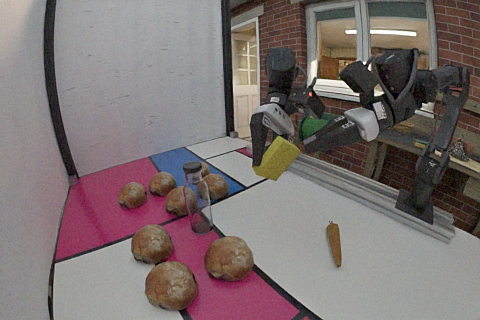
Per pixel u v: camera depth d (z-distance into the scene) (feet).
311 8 4.890
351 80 0.764
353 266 0.982
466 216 2.102
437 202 2.968
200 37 2.861
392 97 0.684
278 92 1.229
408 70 0.579
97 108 2.258
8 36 0.498
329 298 0.810
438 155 1.910
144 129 2.842
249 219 1.563
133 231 1.395
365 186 1.771
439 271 0.641
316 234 1.328
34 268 0.631
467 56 1.426
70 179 2.031
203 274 1.057
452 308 0.331
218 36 3.048
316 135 1.039
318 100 1.030
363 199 1.584
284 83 1.148
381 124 0.763
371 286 0.798
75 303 0.665
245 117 11.591
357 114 0.848
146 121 2.830
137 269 1.045
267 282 0.987
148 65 2.525
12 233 0.543
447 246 0.786
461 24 1.178
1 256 0.358
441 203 2.854
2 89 0.584
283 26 5.842
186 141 3.389
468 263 0.512
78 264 0.963
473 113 1.741
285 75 1.074
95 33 1.818
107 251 1.149
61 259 0.952
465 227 2.093
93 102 2.185
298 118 6.754
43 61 1.378
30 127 1.118
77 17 1.517
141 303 0.808
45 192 1.248
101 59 2.042
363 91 0.740
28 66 0.979
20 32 0.667
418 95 0.665
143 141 2.881
